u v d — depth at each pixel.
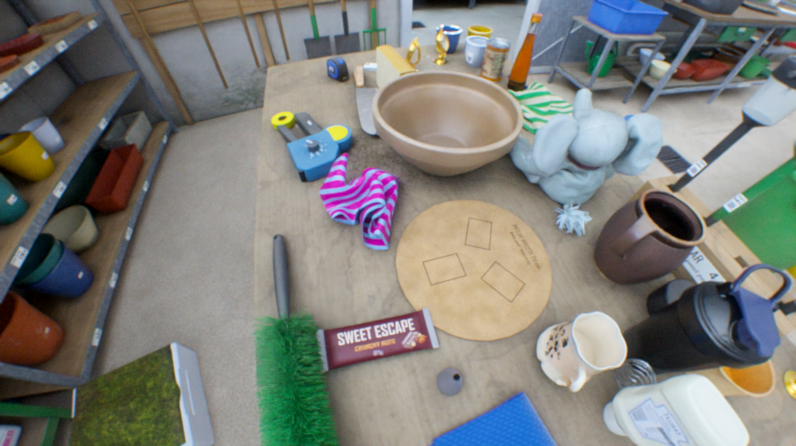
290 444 0.259
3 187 0.822
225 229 1.544
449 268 0.453
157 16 1.537
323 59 0.938
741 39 1.847
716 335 0.234
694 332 0.251
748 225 1.226
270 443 0.253
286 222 0.515
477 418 0.321
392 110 0.587
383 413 0.332
